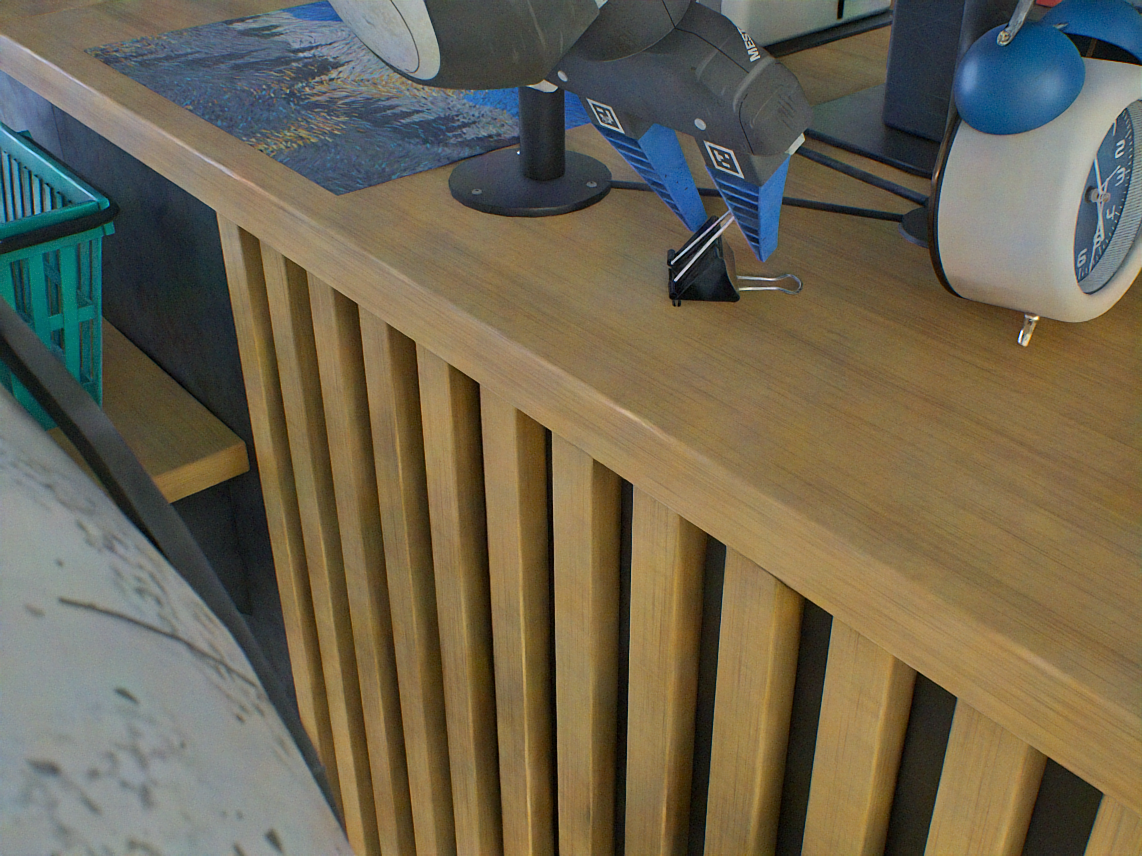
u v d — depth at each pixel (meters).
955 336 0.625
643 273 0.686
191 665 0.083
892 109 0.844
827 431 0.555
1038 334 0.626
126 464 0.114
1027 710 0.446
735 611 0.590
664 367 0.602
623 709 0.746
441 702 0.939
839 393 0.581
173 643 0.083
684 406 0.573
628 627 0.710
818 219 0.744
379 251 0.712
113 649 0.076
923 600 0.467
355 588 0.947
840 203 0.764
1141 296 0.659
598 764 0.760
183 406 1.129
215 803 0.070
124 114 0.922
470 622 0.826
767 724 0.607
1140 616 0.453
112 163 1.099
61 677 0.069
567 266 0.694
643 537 0.627
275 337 0.897
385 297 0.709
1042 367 0.599
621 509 0.674
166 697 0.076
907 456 0.538
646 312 0.649
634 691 0.686
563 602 0.712
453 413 0.739
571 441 0.613
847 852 0.588
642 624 0.656
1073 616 0.453
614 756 0.768
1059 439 0.548
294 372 0.893
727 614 0.595
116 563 0.086
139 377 1.172
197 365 1.111
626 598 0.701
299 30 1.079
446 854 1.022
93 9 1.143
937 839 0.536
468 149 0.841
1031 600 0.460
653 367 0.602
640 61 0.545
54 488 0.090
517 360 0.625
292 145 0.850
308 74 0.978
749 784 0.631
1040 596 0.462
